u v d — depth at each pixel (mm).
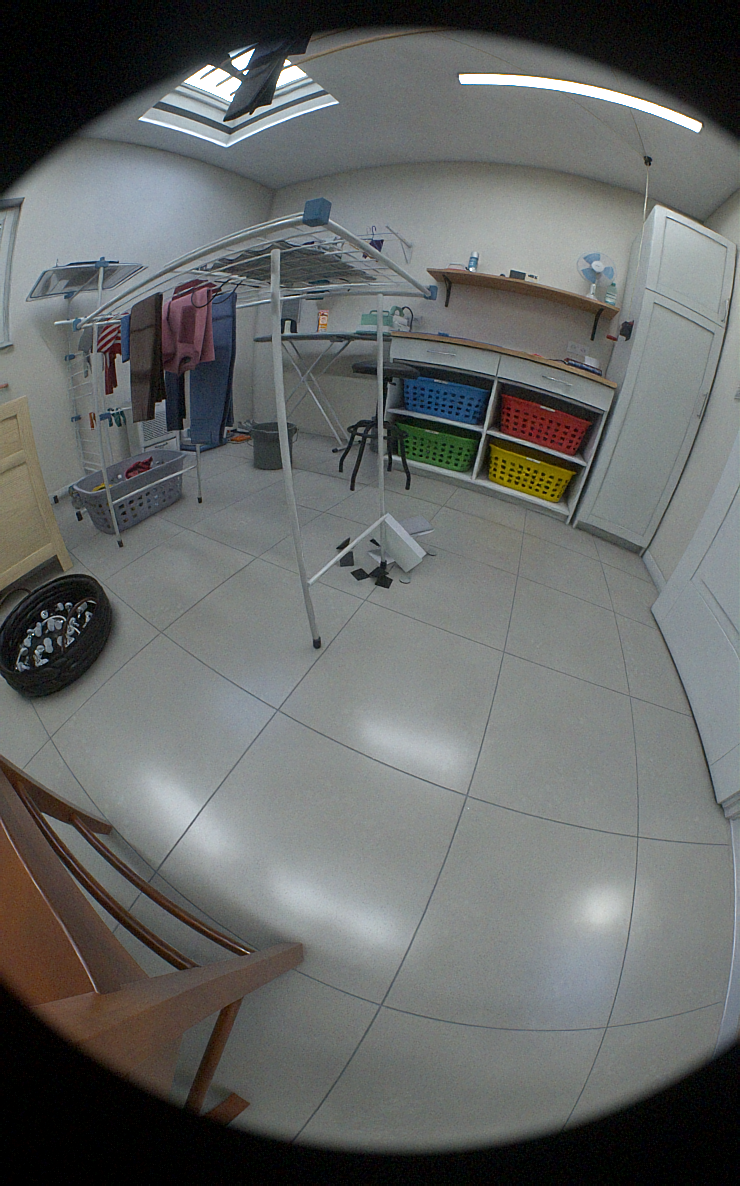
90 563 928
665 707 791
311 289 713
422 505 1666
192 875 351
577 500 1717
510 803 565
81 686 560
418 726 698
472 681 820
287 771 565
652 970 213
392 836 495
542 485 1819
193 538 1155
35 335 662
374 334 1685
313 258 453
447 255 1521
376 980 271
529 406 1581
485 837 505
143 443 1647
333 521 1395
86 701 538
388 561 1199
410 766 618
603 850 467
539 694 807
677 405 1148
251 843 434
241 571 1036
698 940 227
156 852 358
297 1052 131
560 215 1052
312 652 822
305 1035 163
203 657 739
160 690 632
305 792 538
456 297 1708
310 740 630
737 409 801
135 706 579
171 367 717
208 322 625
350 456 2229
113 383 1173
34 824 115
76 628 679
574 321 1519
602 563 1499
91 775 414
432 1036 183
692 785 567
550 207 1034
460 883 429
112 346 721
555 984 247
